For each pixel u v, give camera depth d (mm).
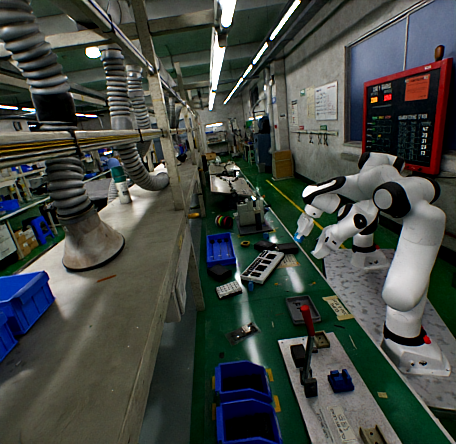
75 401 338
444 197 2566
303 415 742
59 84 599
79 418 316
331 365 874
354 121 4063
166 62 6657
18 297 462
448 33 2320
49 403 340
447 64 2213
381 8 3016
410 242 850
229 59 6692
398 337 977
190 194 1440
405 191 829
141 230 925
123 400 329
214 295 1356
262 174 8197
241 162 11332
